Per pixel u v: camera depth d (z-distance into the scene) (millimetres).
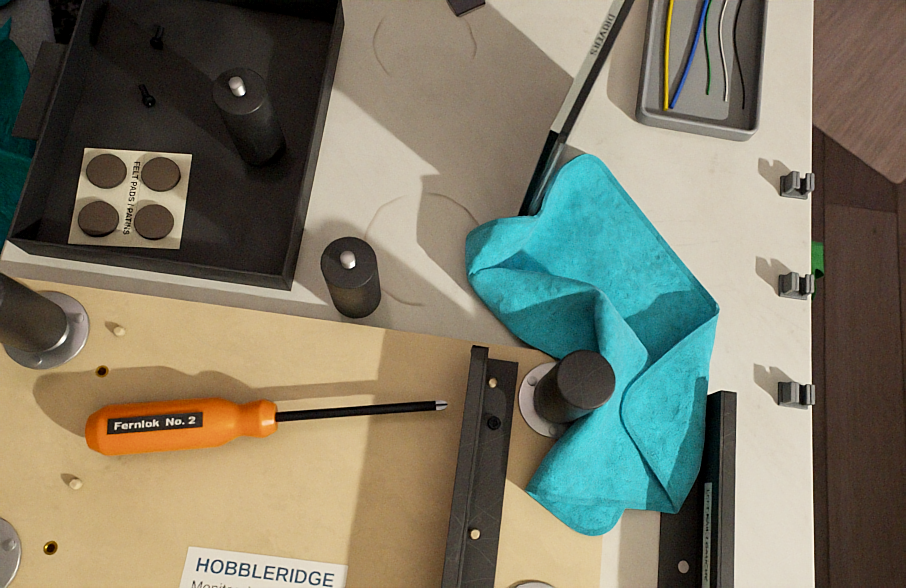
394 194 509
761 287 508
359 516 434
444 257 498
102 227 481
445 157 519
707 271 508
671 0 559
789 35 566
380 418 450
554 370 389
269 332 460
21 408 439
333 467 441
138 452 420
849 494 1176
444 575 396
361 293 430
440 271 496
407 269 494
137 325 456
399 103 528
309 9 530
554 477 428
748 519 465
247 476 436
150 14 532
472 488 441
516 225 470
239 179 502
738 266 511
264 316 463
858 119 1362
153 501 429
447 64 539
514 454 450
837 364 1233
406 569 428
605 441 446
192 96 516
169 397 446
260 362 455
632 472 453
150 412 416
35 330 412
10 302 381
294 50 532
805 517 468
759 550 460
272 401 449
